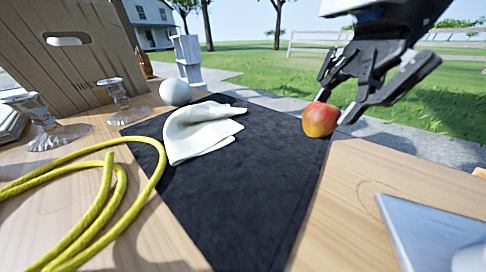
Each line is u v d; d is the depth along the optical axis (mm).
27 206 144
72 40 596
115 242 117
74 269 91
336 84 218
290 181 162
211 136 234
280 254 106
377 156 195
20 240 117
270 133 244
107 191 153
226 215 132
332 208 137
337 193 151
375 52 148
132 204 146
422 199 140
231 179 167
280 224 124
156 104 382
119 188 152
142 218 134
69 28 291
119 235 121
